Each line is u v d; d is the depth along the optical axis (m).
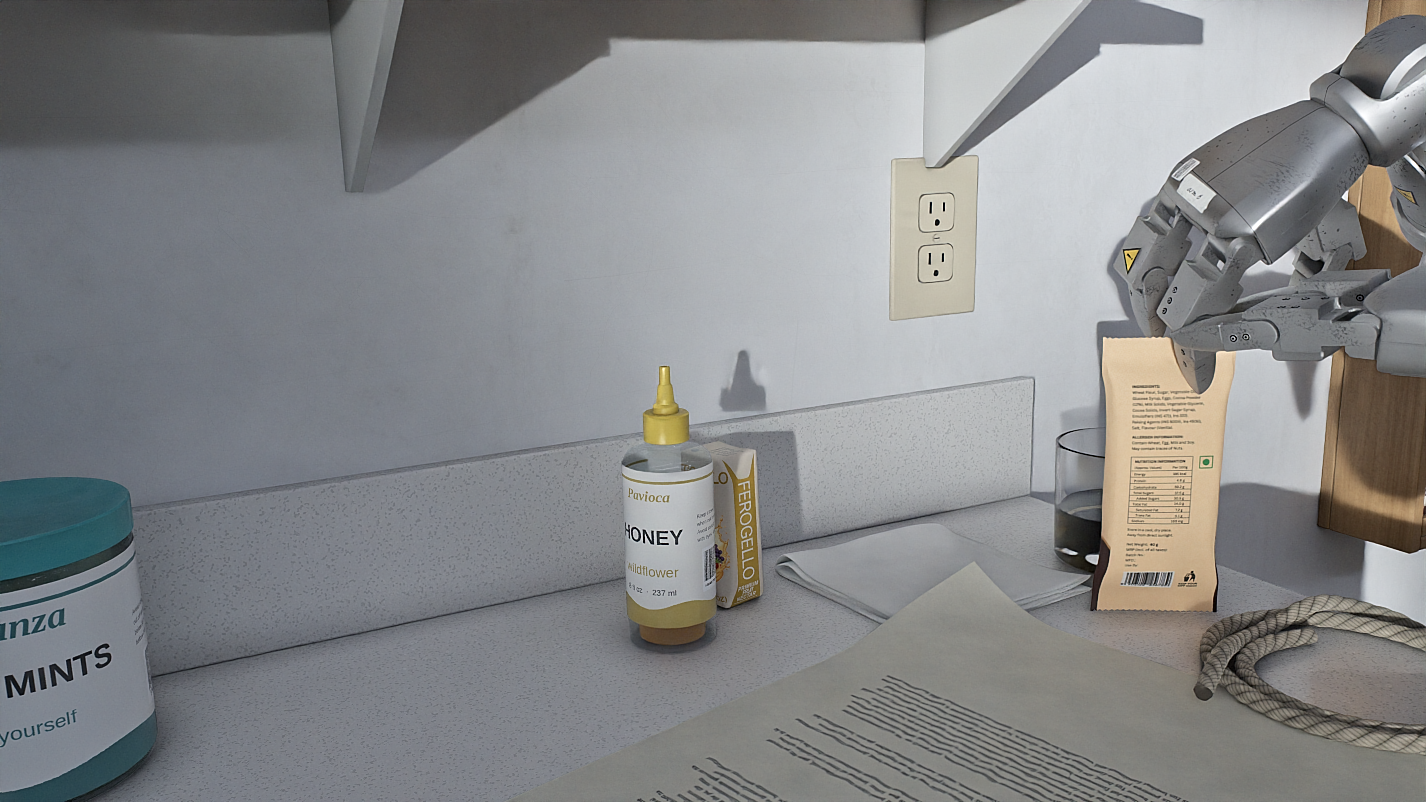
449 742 0.616
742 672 0.686
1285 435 1.164
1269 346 0.589
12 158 0.638
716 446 0.787
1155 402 0.713
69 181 0.651
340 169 0.714
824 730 0.617
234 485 0.719
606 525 0.820
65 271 0.658
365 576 0.748
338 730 0.632
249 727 0.638
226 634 0.716
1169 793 0.554
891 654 0.699
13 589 0.659
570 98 0.772
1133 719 0.622
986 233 0.950
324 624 0.742
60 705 0.553
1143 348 0.718
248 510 0.708
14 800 0.549
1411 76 0.613
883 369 0.927
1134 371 0.716
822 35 0.849
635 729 0.624
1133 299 0.727
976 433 0.961
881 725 0.621
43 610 0.542
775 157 0.849
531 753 0.602
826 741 0.606
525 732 0.624
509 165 0.761
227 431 0.711
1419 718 0.621
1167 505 0.725
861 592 0.780
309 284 0.718
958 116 0.865
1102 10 0.963
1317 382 1.172
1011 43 0.809
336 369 0.734
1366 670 0.675
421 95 0.728
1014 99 0.939
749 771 0.579
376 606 0.755
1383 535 1.149
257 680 0.693
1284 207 0.620
